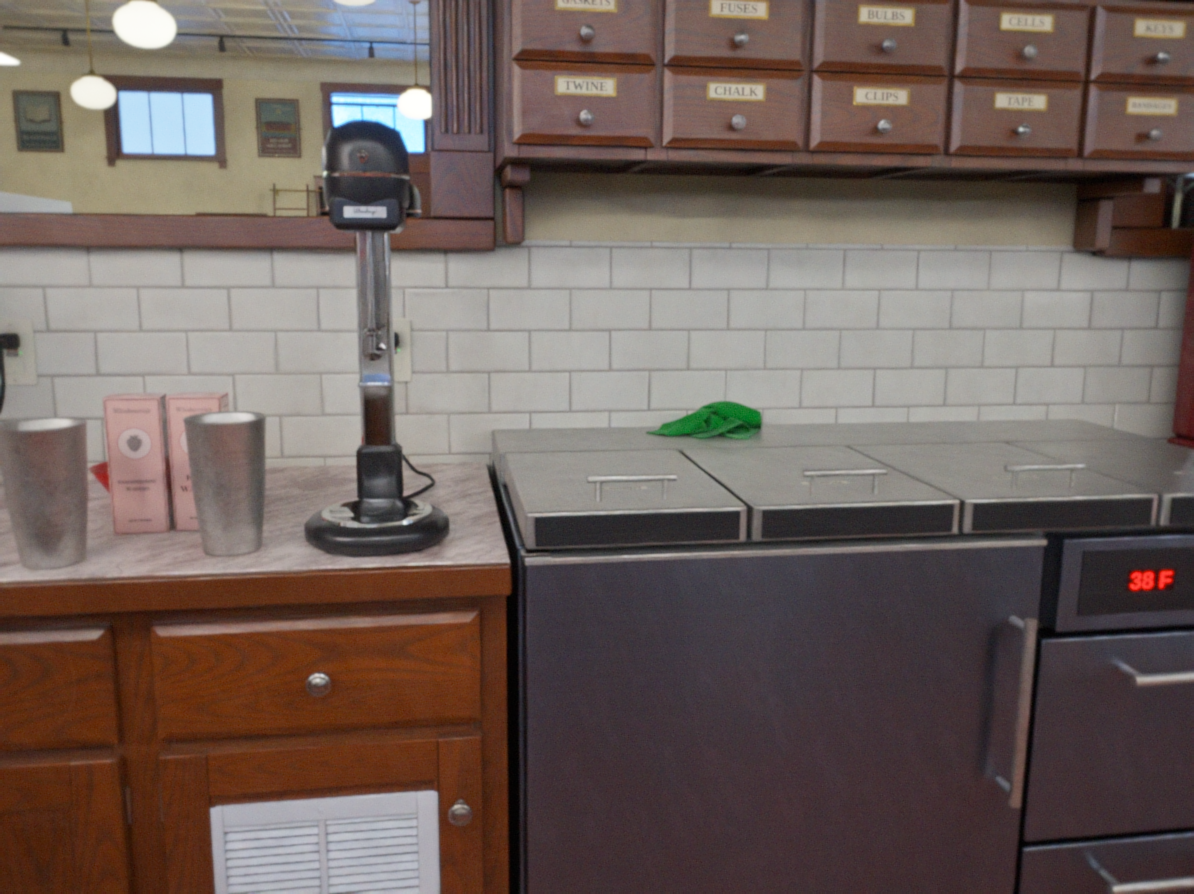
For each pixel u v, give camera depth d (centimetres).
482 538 139.4
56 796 127.0
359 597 125.5
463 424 190.6
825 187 193.3
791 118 159.7
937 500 137.4
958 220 198.7
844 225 195.2
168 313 179.0
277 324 182.1
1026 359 206.2
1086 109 168.1
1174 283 208.4
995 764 145.0
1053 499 139.8
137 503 139.1
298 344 183.4
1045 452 172.1
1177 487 146.1
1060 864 149.9
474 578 127.3
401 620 130.2
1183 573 144.5
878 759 141.9
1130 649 145.1
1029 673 137.5
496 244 185.7
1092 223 196.1
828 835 142.8
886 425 198.8
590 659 132.5
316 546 131.2
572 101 154.1
